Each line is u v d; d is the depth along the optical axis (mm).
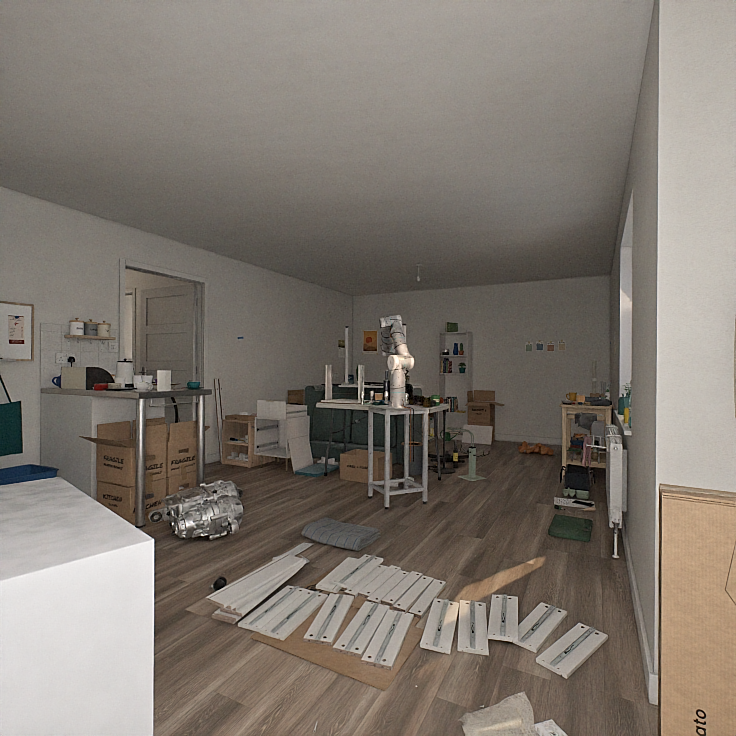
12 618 468
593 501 3621
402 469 4726
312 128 2414
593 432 5128
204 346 4891
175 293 5033
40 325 3454
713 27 1367
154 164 2856
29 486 823
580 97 2123
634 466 2207
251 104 2198
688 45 1396
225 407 5191
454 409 6780
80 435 3208
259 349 5710
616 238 4381
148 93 2116
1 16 1656
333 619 1856
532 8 1602
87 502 728
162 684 1496
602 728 1325
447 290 7088
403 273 6058
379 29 1706
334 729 1315
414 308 7347
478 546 2683
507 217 3802
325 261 5411
